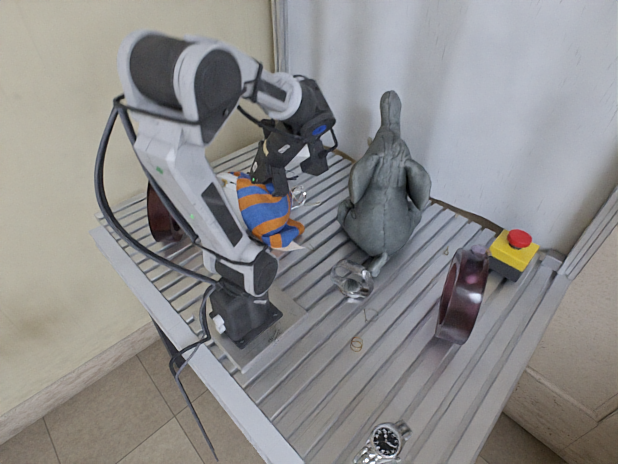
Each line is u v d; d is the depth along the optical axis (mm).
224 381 535
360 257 724
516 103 660
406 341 597
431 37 712
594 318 812
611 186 598
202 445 1084
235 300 519
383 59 799
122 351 1248
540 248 739
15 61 695
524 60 618
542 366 977
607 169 592
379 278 683
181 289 659
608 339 810
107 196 955
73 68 766
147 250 474
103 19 761
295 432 492
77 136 835
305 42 961
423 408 506
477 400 526
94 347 1172
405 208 675
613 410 871
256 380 546
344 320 617
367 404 509
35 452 1067
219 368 550
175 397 1189
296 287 665
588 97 573
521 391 1058
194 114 289
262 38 1053
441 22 682
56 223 897
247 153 1028
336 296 651
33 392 1091
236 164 990
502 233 703
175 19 861
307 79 519
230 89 310
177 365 1234
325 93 968
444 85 725
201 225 403
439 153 804
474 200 814
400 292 674
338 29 852
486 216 817
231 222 419
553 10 561
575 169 629
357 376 540
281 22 911
